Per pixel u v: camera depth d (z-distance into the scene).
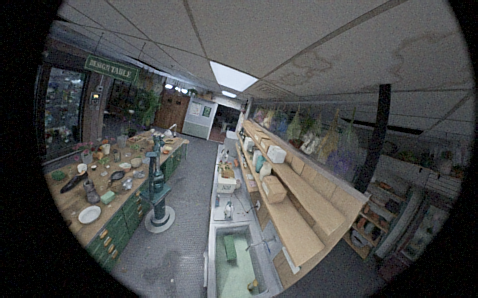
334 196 0.395
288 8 0.230
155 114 3.628
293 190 0.488
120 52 1.079
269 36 0.382
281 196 0.608
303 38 0.331
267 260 0.468
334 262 0.629
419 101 0.261
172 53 0.827
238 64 0.782
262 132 1.516
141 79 1.045
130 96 3.123
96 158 0.597
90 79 0.897
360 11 0.148
